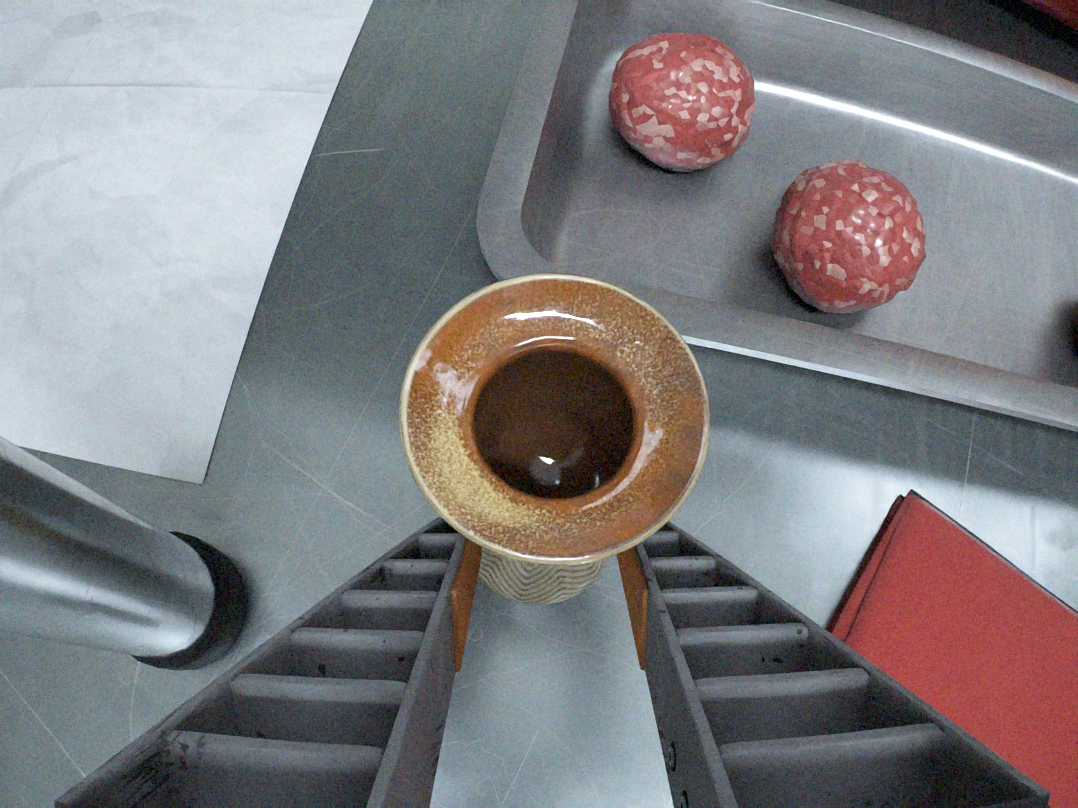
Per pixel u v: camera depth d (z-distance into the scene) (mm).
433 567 148
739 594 131
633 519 138
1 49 322
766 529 245
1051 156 302
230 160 293
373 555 238
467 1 331
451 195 289
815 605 236
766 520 246
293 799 85
